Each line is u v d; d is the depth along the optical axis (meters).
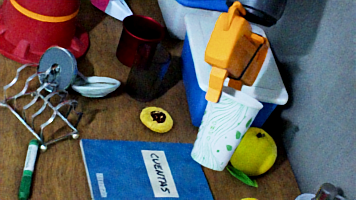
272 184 1.294
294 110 1.375
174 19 1.537
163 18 1.628
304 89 1.348
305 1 1.393
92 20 1.534
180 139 1.315
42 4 1.308
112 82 1.345
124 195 1.147
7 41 1.369
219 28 0.949
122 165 1.199
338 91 1.231
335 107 1.233
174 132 1.325
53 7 1.316
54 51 1.294
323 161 1.246
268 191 1.276
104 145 1.224
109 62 1.434
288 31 1.446
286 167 1.344
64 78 1.282
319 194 1.090
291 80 1.404
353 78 1.191
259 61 1.107
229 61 0.943
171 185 1.197
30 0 1.307
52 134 1.223
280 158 1.360
